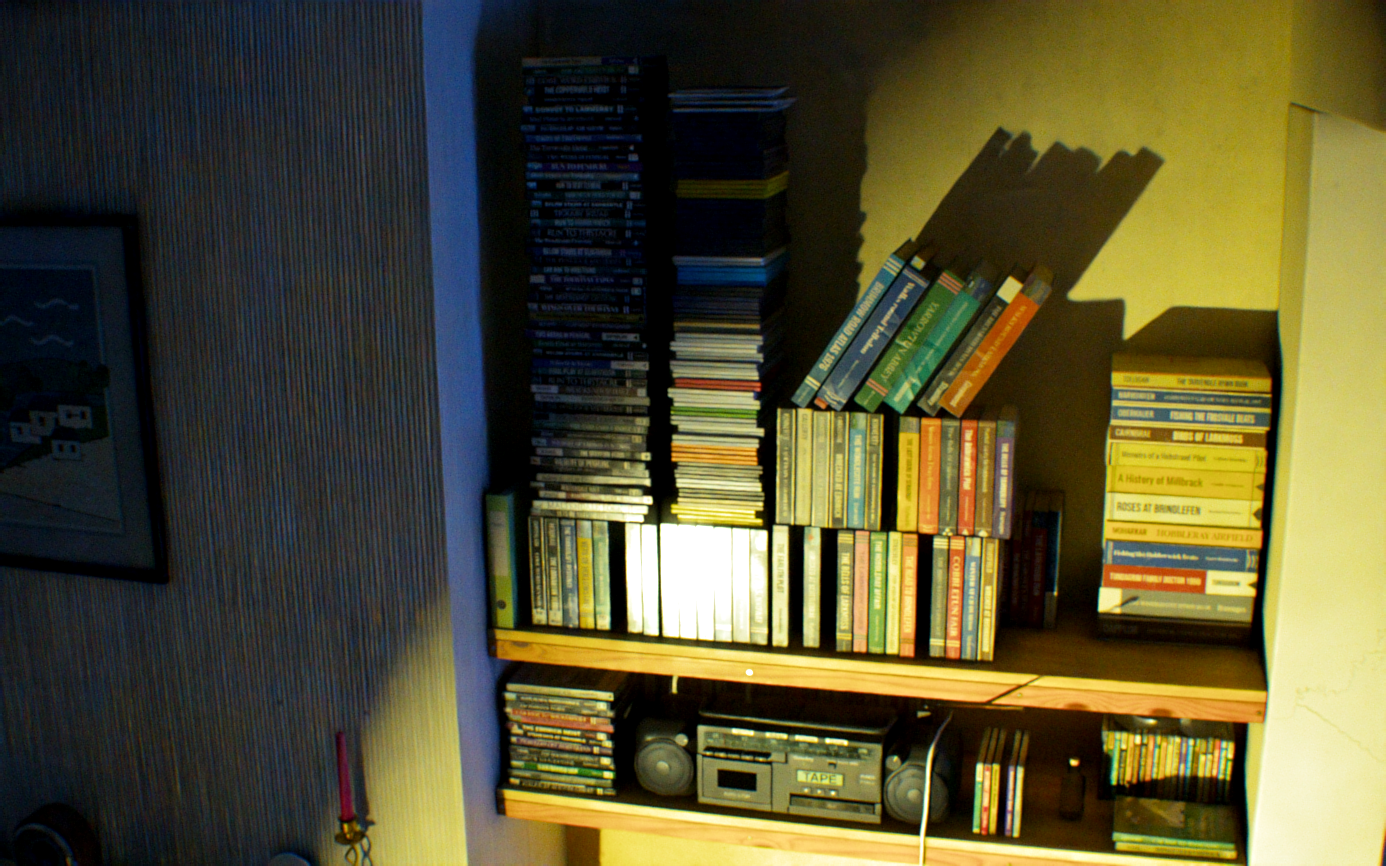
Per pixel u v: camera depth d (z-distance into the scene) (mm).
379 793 2563
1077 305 2528
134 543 2569
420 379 2357
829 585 2515
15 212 2488
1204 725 2462
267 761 2611
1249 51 2357
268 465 2467
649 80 2354
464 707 2510
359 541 2455
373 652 2498
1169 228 2458
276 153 2333
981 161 2514
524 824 2800
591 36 2638
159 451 2519
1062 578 2644
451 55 2323
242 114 2333
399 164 2283
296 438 2441
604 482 2495
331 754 2570
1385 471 2121
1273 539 2332
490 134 2486
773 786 2534
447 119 2325
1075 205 2490
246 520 2504
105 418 2520
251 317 2412
